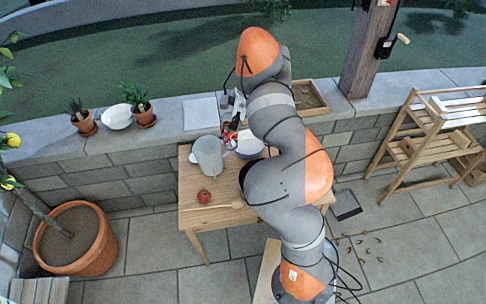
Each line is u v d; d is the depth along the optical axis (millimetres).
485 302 1421
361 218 1936
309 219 660
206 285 1648
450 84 1771
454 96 1672
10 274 1261
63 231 1417
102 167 1598
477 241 1740
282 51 734
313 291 761
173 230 1913
